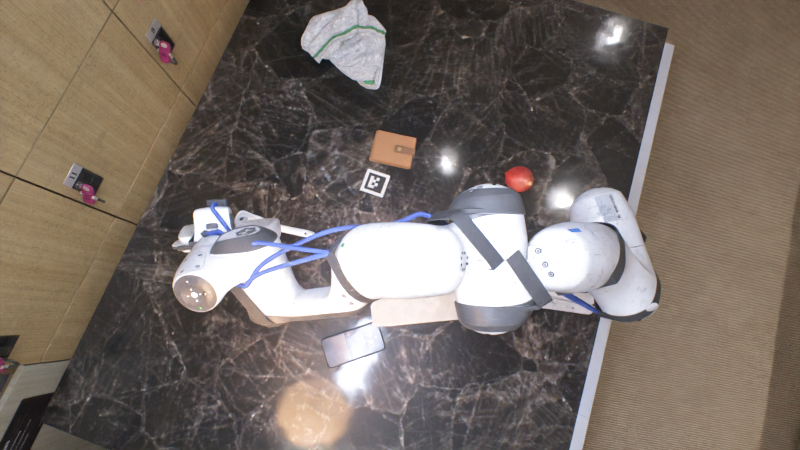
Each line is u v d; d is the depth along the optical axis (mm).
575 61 1249
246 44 1257
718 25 2256
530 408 1036
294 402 1036
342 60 1217
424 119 1206
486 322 565
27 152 912
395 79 1233
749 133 2118
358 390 1043
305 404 1035
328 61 1245
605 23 1279
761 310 1924
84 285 1214
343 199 1152
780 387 1851
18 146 889
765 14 2273
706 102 2155
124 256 1114
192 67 1356
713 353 1882
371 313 1077
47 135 944
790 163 2084
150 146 1285
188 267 649
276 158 1177
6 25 788
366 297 590
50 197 1006
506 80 1234
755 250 1986
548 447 1017
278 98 1218
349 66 1213
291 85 1227
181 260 1113
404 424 1026
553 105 1217
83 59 972
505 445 1017
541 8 1289
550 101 1220
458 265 531
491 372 1054
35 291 1056
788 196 2046
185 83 1344
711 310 1923
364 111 1210
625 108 1216
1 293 967
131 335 1070
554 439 1021
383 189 1158
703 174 2069
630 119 1209
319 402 1037
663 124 2127
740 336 1898
